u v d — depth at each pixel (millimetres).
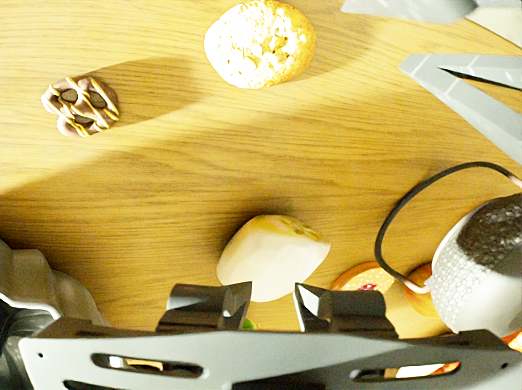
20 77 189
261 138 273
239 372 95
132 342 94
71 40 188
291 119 272
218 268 298
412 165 343
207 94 239
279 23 218
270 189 303
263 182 297
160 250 302
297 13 220
